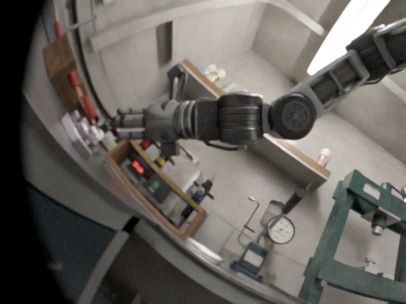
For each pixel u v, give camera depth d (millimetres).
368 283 566
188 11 483
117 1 187
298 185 950
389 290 588
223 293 211
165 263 360
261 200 784
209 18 684
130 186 202
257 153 894
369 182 875
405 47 282
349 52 333
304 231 825
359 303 729
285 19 1102
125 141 226
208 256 238
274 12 1080
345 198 777
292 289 618
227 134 219
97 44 171
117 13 212
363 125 1504
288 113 266
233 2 694
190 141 687
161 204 333
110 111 352
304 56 1250
